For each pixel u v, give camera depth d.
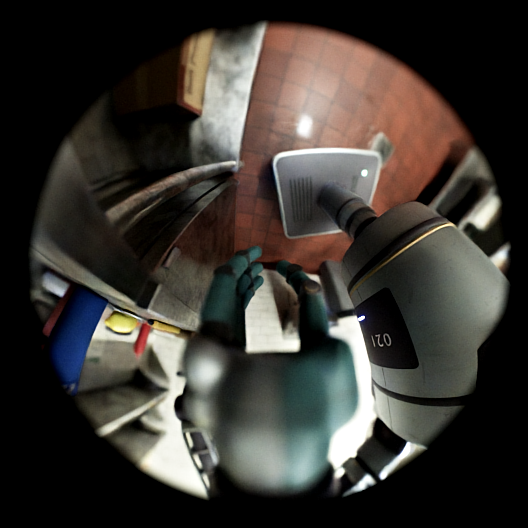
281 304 1.138
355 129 0.339
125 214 0.060
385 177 0.532
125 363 0.262
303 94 0.236
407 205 0.121
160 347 0.567
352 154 0.326
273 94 0.247
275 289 1.239
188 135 0.267
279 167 0.418
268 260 1.394
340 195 0.383
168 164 0.344
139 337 0.264
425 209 0.095
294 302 1.181
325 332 0.092
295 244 1.189
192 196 0.260
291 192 0.516
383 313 0.132
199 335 0.059
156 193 0.095
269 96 0.256
